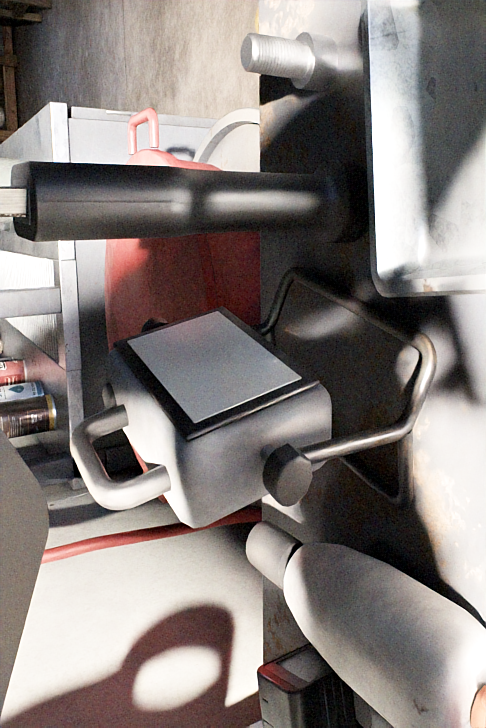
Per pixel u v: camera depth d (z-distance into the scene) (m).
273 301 0.461
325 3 0.401
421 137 0.334
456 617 0.310
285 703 0.397
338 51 0.394
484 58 0.296
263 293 0.505
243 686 0.649
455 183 0.318
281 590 0.522
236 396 0.313
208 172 0.321
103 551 0.924
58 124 1.032
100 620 0.763
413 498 0.371
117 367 0.364
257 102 2.088
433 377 0.338
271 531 0.459
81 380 1.113
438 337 0.342
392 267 0.335
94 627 0.750
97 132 1.078
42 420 1.197
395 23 0.327
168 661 0.689
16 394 1.276
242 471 0.302
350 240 0.379
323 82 0.399
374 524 0.405
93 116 1.088
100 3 3.454
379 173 0.329
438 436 0.348
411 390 0.364
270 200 0.337
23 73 5.521
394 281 0.321
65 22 4.134
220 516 0.308
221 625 0.748
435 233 0.333
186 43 2.531
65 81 4.271
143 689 0.648
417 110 0.333
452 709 0.288
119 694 0.642
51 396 1.220
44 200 0.257
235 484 0.303
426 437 0.357
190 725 0.600
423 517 0.365
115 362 0.368
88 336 1.119
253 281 0.681
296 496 0.290
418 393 0.338
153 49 2.843
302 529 0.484
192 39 2.479
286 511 0.503
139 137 1.119
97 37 3.557
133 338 0.381
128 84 3.176
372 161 0.328
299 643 0.504
